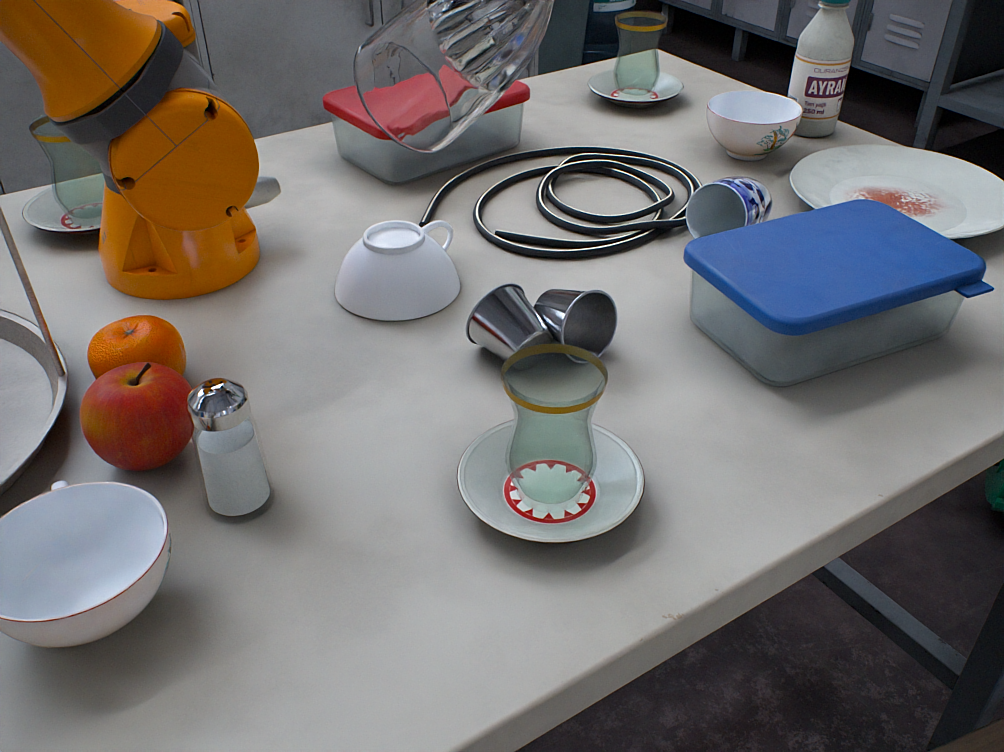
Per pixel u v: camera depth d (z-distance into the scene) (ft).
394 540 1.782
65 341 2.326
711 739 4.126
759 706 4.258
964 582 4.843
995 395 2.140
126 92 1.808
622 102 3.525
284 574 1.715
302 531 1.802
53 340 2.209
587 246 2.687
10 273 2.595
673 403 2.119
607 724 4.185
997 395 2.140
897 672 4.404
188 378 2.201
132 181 1.926
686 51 11.828
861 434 2.030
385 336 2.341
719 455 1.976
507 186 3.040
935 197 2.924
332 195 2.989
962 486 5.419
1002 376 2.198
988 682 3.523
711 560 1.739
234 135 1.945
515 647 1.583
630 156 3.167
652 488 1.895
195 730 1.461
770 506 1.853
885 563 4.947
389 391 2.158
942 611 4.692
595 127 3.442
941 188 2.975
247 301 2.476
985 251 2.679
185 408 1.876
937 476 1.951
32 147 7.405
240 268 2.553
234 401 1.692
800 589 4.805
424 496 1.878
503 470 1.910
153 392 1.837
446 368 2.230
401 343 2.316
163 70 1.863
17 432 2.029
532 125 3.460
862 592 3.990
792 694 4.308
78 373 2.218
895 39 9.580
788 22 10.636
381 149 3.284
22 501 1.872
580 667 1.551
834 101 3.273
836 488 1.894
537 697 1.506
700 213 2.725
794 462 1.958
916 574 4.886
